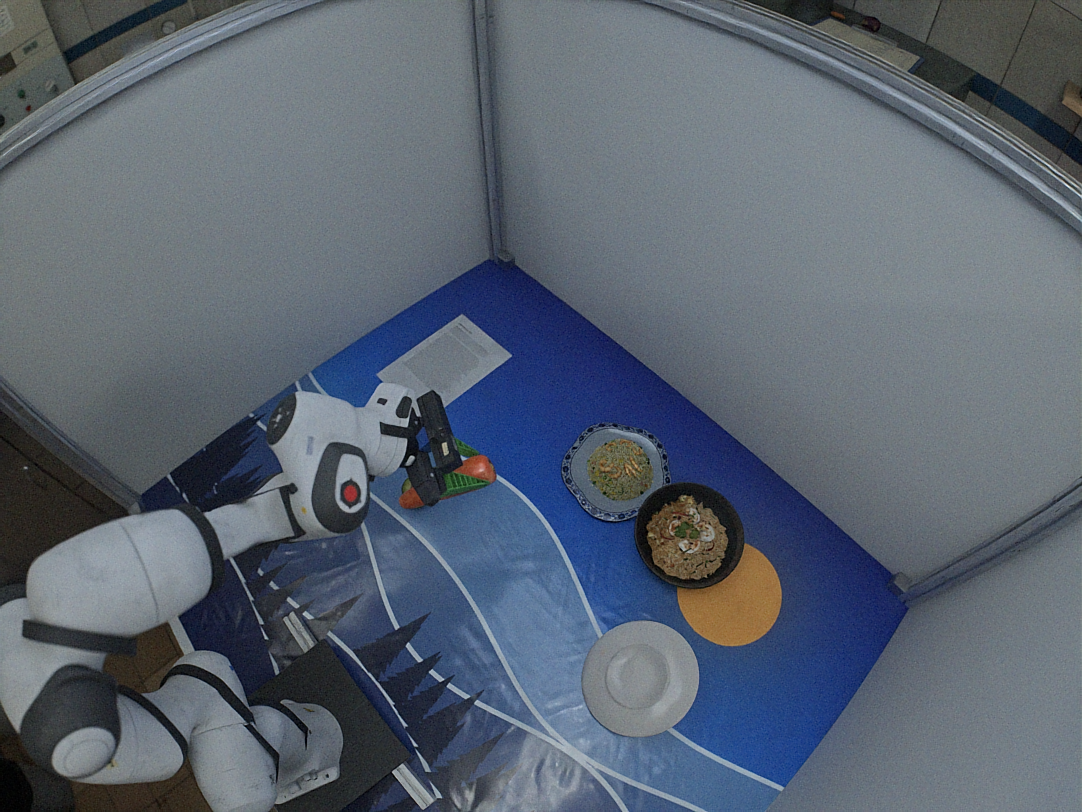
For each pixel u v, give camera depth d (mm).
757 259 931
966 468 798
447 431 757
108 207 748
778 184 801
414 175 1231
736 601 1080
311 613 1053
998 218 548
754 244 916
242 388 1255
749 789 866
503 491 1220
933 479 872
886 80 532
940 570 946
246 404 1296
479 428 1309
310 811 801
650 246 1131
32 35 875
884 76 531
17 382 769
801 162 743
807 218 797
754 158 805
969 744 490
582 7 847
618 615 1068
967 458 786
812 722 931
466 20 1022
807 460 1134
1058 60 693
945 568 932
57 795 1147
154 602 398
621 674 959
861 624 1039
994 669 567
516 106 1164
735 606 1074
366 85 979
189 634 1004
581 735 936
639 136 960
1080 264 480
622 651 983
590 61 922
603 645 1011
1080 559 533
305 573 1101
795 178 769
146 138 727
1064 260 497
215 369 1157
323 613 1054
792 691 970
